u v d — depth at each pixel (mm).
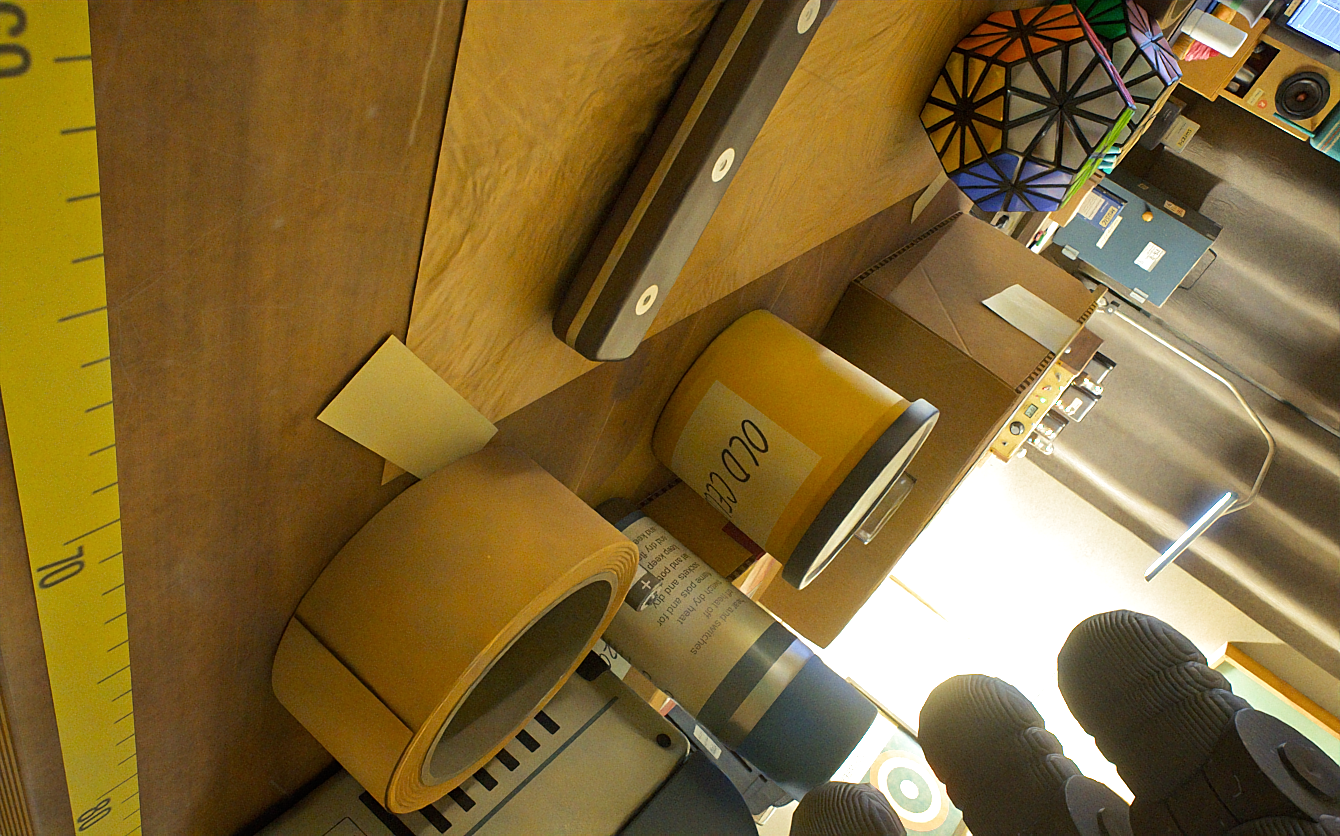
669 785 384
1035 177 383
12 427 144
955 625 3162
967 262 556
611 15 196
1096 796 104
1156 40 452
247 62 136
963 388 491
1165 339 2532
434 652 239
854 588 592
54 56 115
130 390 158
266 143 148
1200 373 2514
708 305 354
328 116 155
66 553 170
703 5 221
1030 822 102
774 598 636
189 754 255
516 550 253
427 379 229
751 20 221
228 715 259
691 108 229
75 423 153
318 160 159
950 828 2826
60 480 158
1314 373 2387
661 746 394
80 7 113
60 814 223
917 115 407
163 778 252
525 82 188
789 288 422
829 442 363
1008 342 505
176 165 138
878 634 3312
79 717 204
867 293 499
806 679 370
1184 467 2675
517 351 257
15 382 139
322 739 262
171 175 138
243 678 252
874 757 2920
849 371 385
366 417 218
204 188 144
